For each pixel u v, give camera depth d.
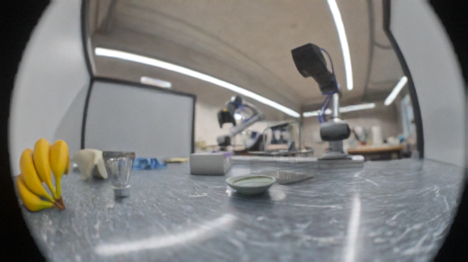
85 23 0.196
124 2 1.089
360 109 5.269
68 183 0.129
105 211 0.107
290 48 3.001
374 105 4.713
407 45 0.175
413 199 0.069
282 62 3.684
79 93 0.450
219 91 3.302
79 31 0.199
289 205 0.178
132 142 0.898
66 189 0.104
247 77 4.157
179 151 1.200
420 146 0.215
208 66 3.096
